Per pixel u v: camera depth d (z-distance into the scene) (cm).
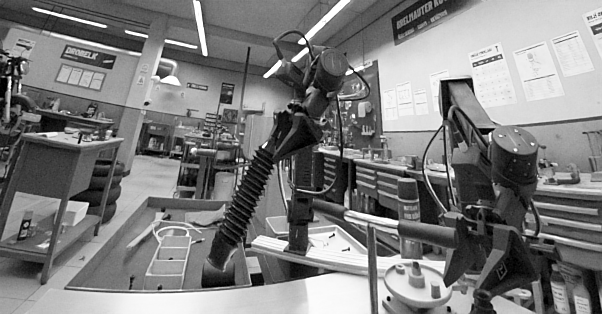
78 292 28.5
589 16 130.8
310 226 93.0
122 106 406.2
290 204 56.9
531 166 24.7
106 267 46.1
